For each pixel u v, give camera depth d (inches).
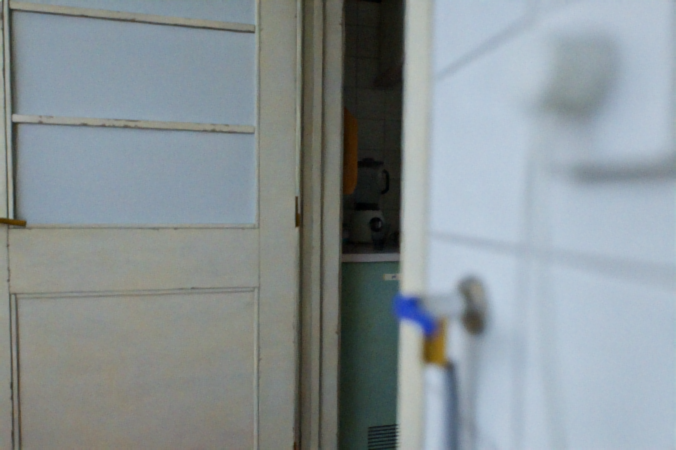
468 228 14.00
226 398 52.49
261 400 53.13
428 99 17.07
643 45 6.61
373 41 84.56
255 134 51.47
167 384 50.95
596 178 8.96
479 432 13.34
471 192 13.82
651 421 7.75
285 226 52.66
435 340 13.02
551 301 10.25
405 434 19.34
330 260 55.88
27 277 47.03
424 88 17.39
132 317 49.75
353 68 84.00
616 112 7.08
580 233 9.38
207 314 51.51
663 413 7.53
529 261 11.04
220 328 51.91
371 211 75.92
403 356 19.59
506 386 11.98
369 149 85.51
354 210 77.85
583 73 7.09
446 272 15.50
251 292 52.47
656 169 7.66
